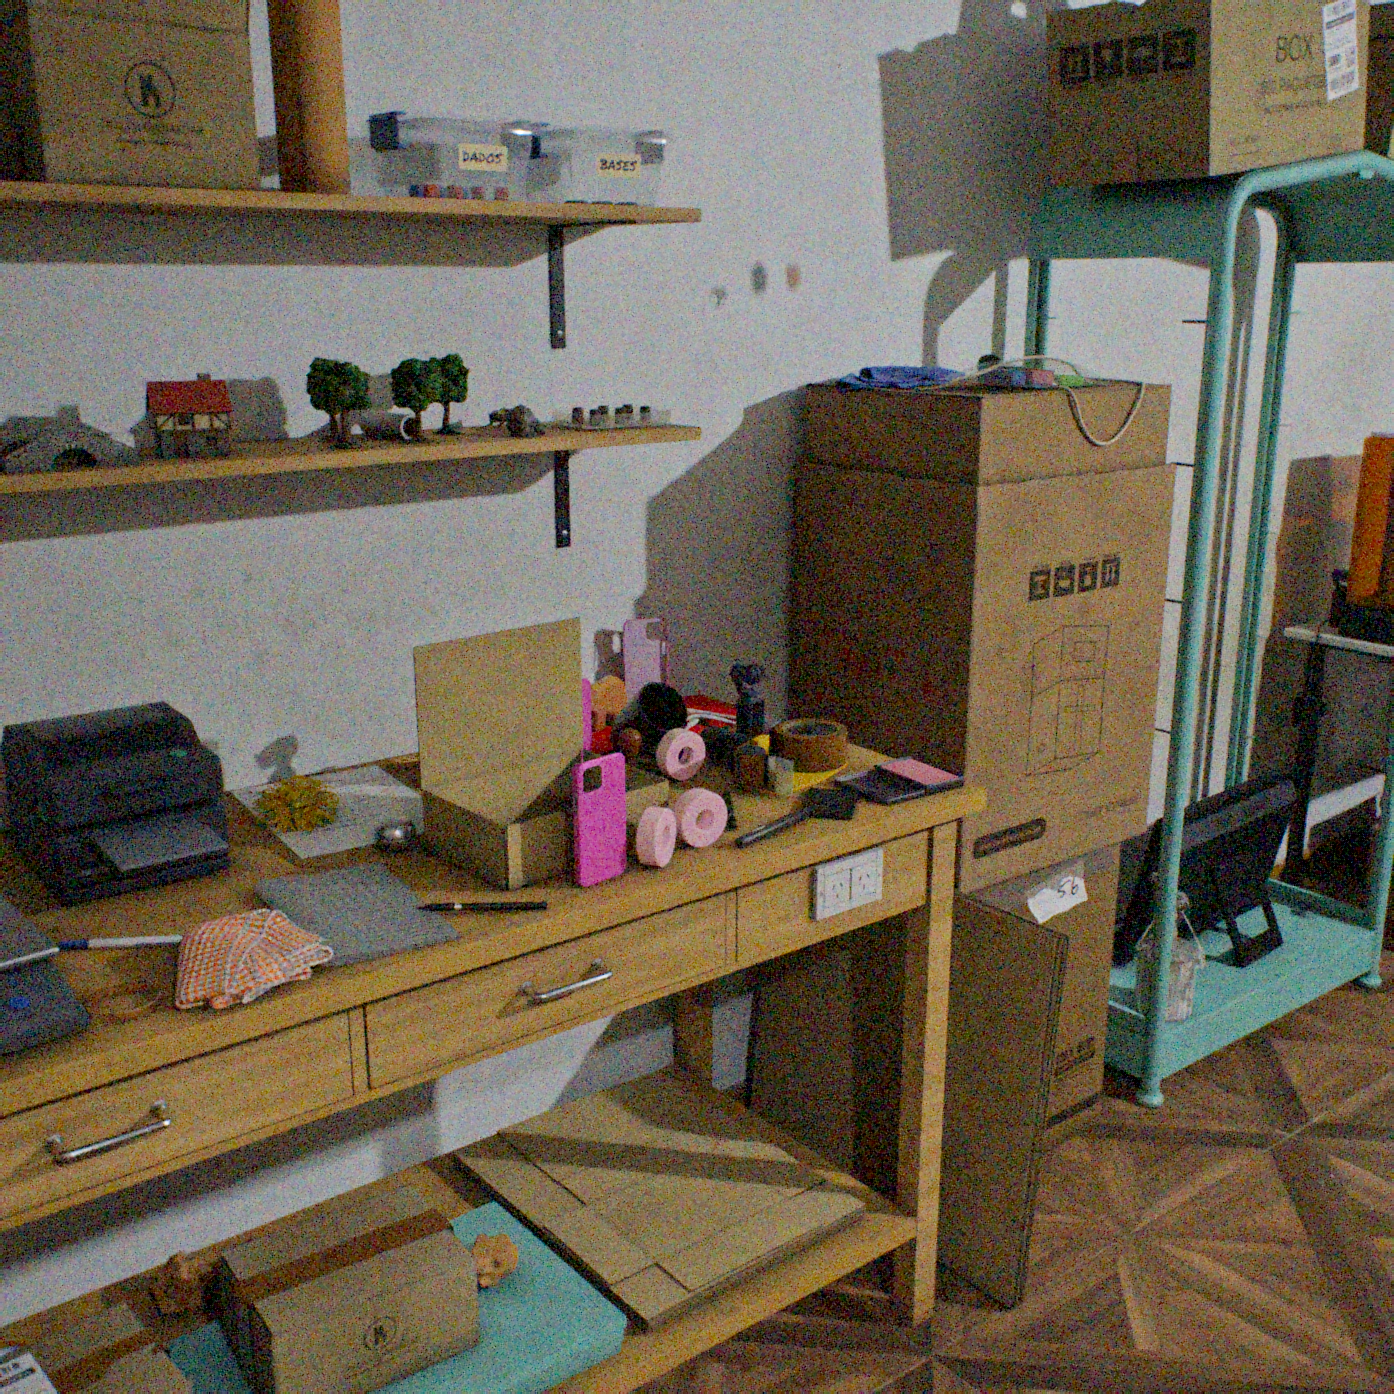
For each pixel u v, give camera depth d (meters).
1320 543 3.701
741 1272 2.052
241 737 2.055
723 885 1.781
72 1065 1.331
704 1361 2.187
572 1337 1.885
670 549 2.448
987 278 2.775
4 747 1.780
